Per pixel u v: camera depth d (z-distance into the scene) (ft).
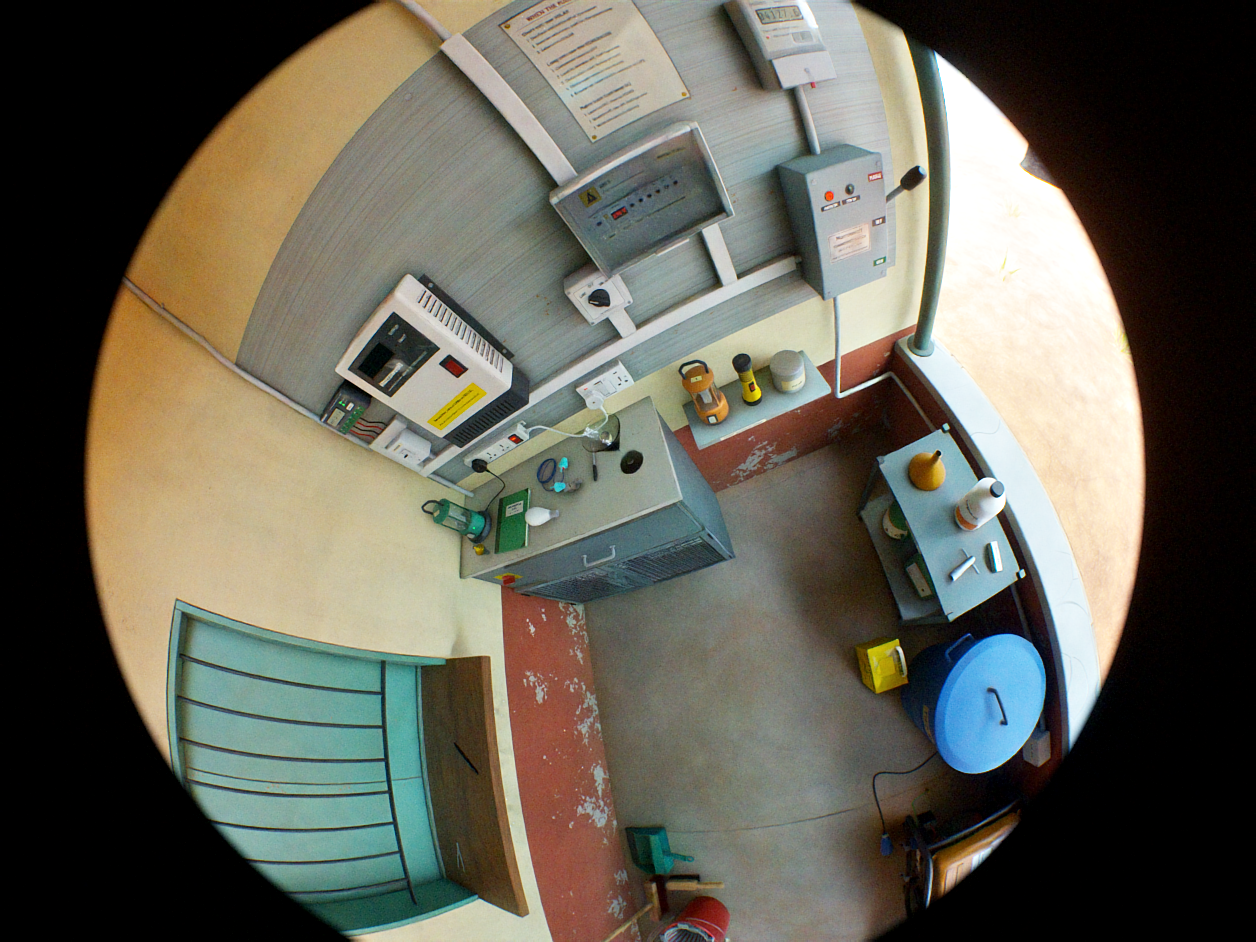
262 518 1.956
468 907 1.437
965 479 2.252
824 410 4.051
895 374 3.314
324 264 1.573
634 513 2.936
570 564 3.746
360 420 2.884
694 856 3.033
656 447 3.106
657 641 5.013
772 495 5.047
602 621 5.641
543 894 2.117
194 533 1.320
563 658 4.847
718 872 2.729
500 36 0.732
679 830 3.371
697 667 4.526
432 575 3.493
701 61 0.962
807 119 1.176
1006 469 1.911
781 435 4.415
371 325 1.810
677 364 3.129
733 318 2.665
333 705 2.228
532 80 1.015
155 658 0.655
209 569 1.370
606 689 5.047
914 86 0.716
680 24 0.750
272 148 0.747
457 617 3.550
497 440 3.422
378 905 0.969
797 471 4.973
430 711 2.956
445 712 2.847
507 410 2.776
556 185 1.610
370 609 2.645
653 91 1.143
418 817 2.205
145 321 0.854
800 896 1.941
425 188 1.422
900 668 2.514
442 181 1.419
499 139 1.290
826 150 1.357
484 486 4.259
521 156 1.410
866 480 4.311
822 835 2.425
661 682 4.681
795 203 1.659
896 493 2.642
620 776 4.218
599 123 1.302
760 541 4.861
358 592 2.604
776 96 1.110
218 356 1.645
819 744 3.168
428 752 2.726
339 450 2.925
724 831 3.094
